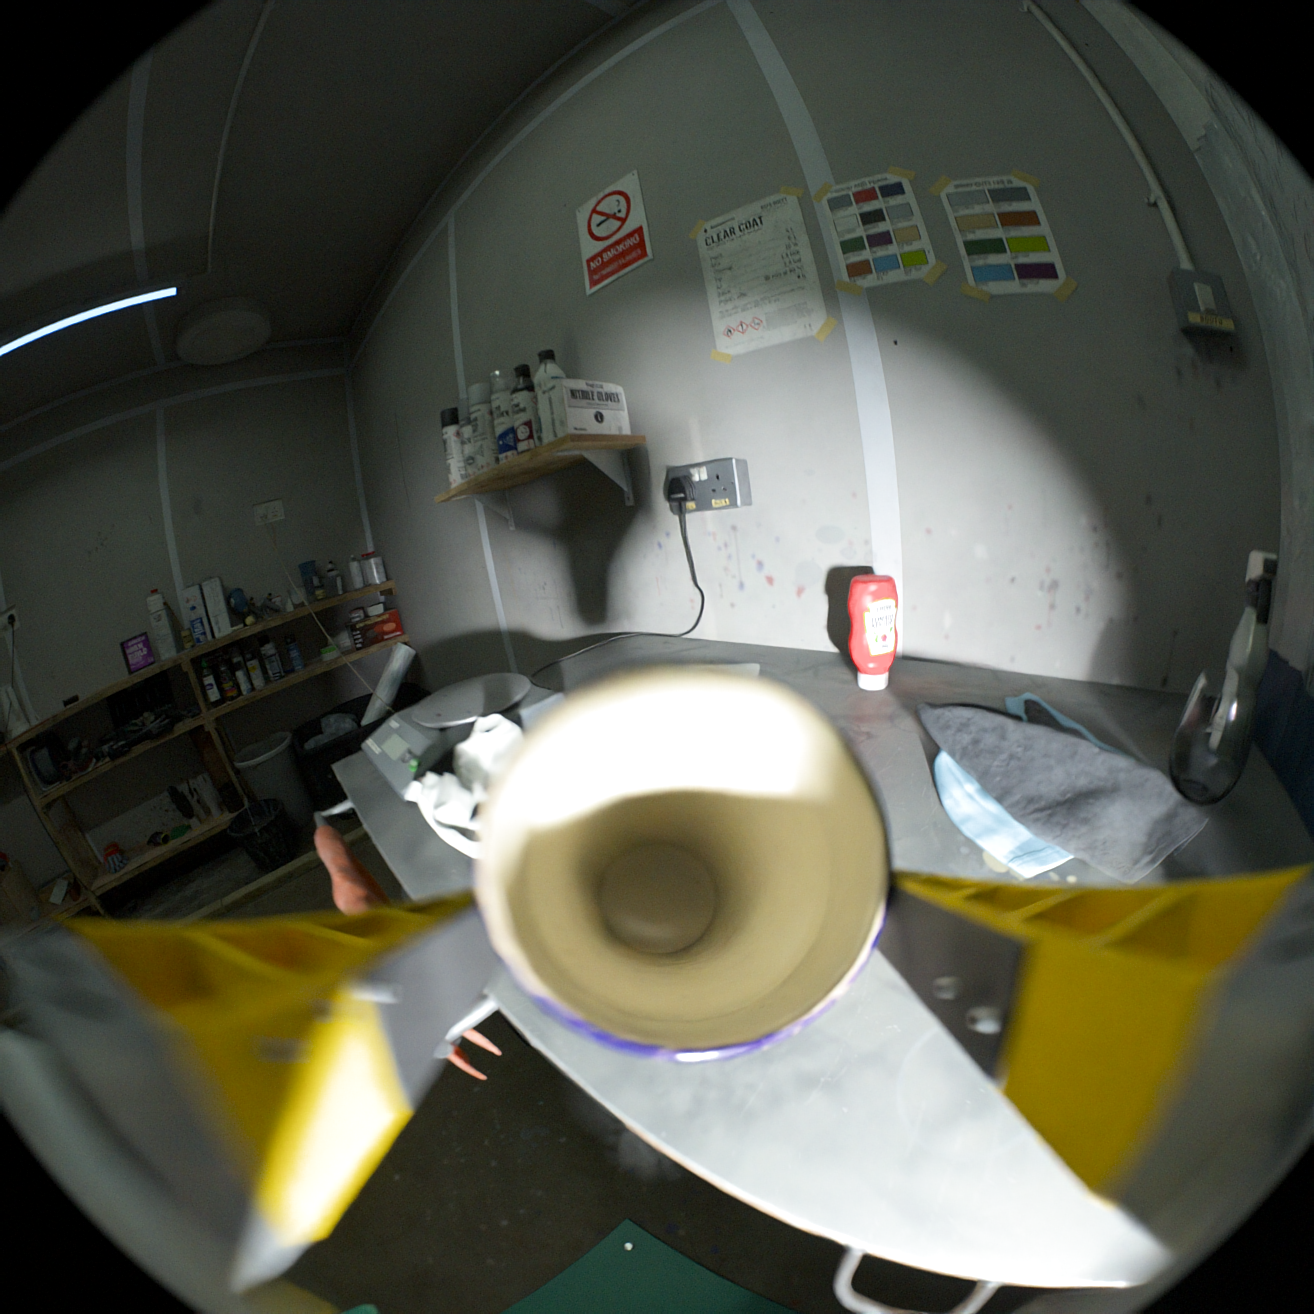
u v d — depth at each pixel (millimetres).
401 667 2108
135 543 1142
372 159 646
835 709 552
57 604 778
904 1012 183
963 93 190
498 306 967
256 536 1712
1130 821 222
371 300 1502
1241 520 241
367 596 2290
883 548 634
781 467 694
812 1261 277
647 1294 239
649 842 170
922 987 56
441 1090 698
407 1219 329
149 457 1103
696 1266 301
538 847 99
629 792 128
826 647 758
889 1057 159
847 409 587
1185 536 317
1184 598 340
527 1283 243
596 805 120
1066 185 204
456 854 375
